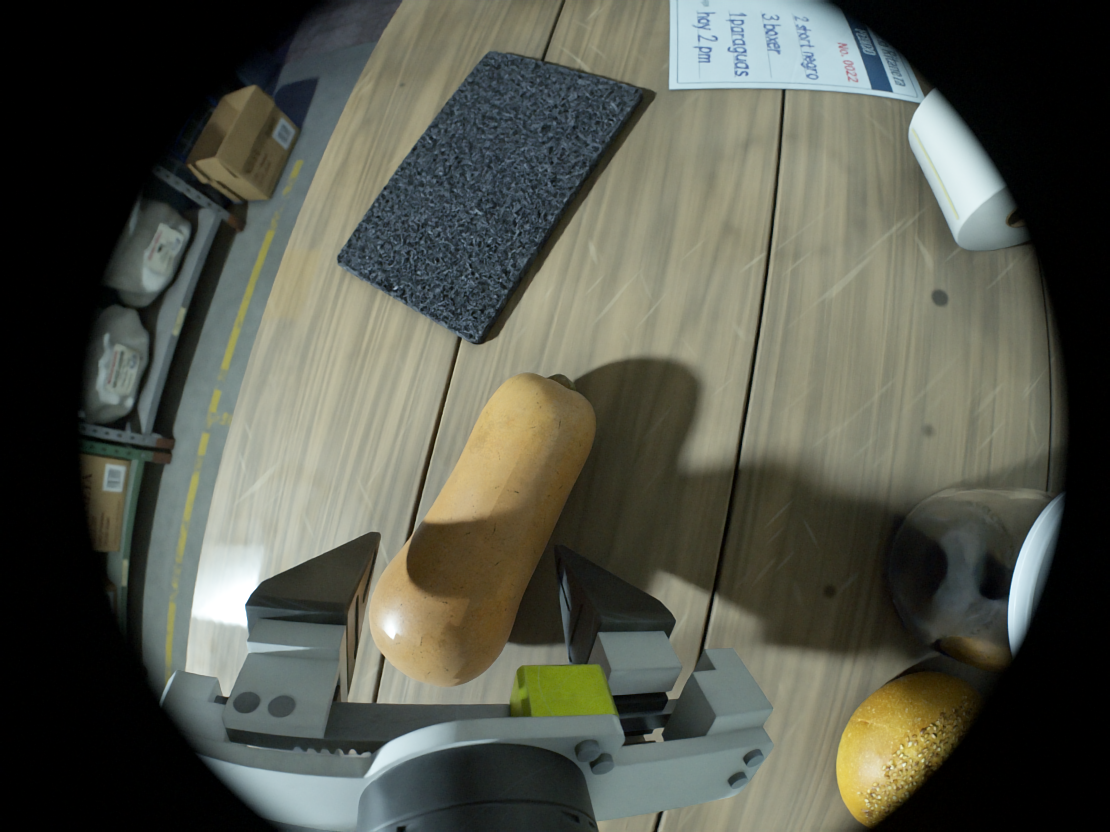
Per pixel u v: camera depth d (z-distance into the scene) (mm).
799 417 187
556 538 200
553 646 192
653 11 240
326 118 1518
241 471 243
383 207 246
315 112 1541
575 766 91
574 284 218
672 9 236
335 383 238
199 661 230
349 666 115
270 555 230
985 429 169
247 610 99
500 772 77
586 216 223
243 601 229
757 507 184
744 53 221
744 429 193
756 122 213
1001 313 174
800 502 181
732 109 217
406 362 231
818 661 169
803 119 208
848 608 170
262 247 1462
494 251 224
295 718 84
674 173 218
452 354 226
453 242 231
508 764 80
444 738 81
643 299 210
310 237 262
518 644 195
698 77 223
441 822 67
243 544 235
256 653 95
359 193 259
